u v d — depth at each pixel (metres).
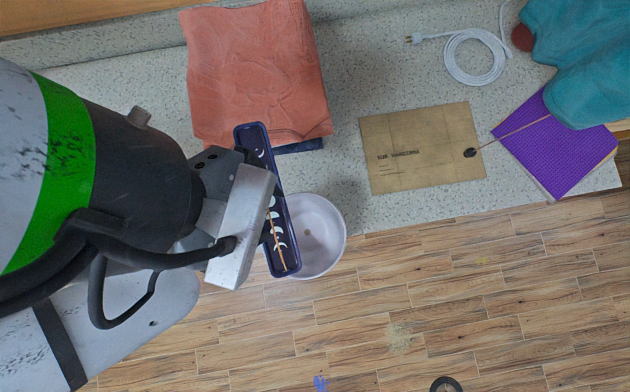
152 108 0.611
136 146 0.118
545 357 1.383
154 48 0.625
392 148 0.592
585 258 1.448
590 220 1.475
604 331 1.399
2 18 0.504
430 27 0.635
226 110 0.520
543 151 0.586
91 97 0.616
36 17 0.515
